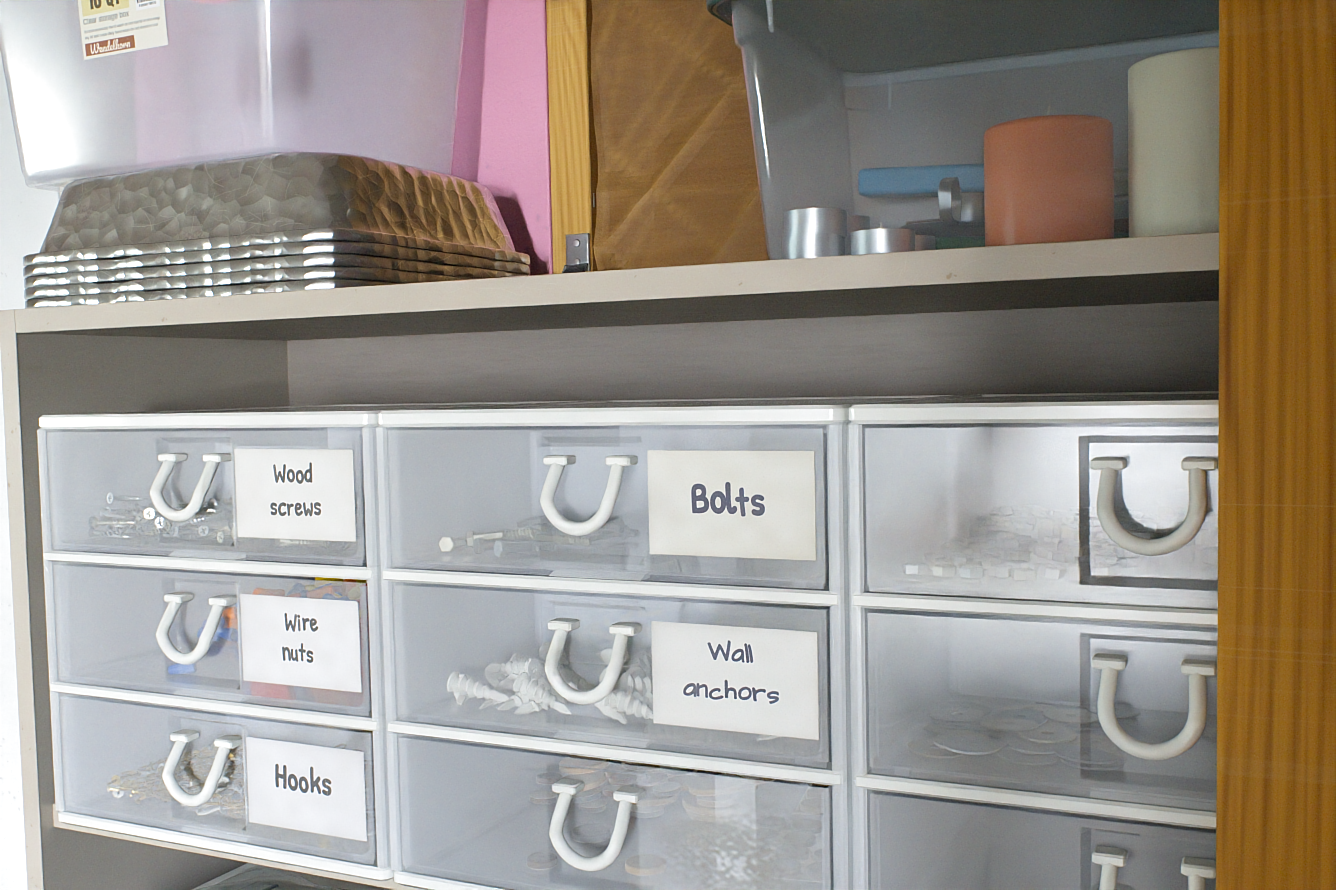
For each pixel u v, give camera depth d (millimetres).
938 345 965
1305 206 549
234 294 886
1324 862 541
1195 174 684
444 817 799
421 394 1168
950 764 676
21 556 979
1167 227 694
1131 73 715
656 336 1064
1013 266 653
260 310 865
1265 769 551
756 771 706
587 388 1095
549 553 763
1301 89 551
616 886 770
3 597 1441
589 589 744
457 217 993
